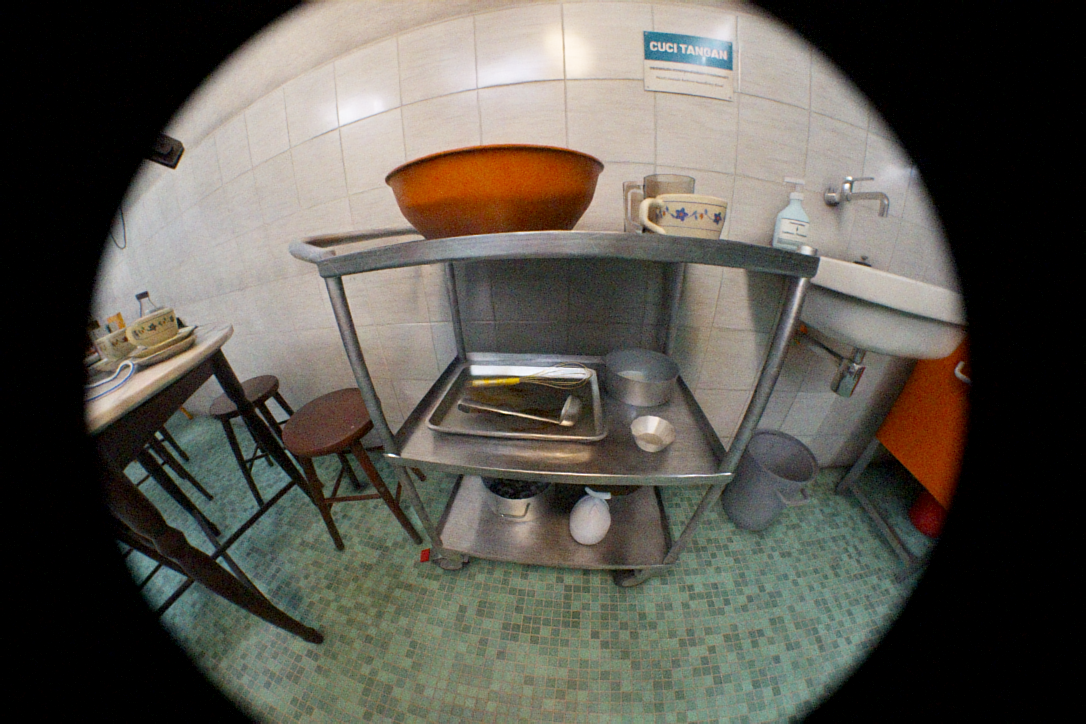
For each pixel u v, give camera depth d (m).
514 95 0.477
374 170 0.592
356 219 0.665
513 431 0.528
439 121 0.521
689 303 0.671
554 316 0.747
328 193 0.629
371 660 0.480
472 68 0.448
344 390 0.778
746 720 0.308
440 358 0.863
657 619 0.563
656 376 0.676
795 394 0.744
